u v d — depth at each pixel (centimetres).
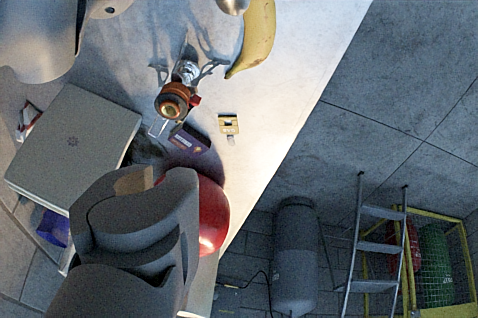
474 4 79.9
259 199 215.8
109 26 28.3
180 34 29.0
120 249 13.5
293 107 35.4
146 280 13.5
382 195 196.6
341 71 124.8
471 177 168.5
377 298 202.5
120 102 37.6
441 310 148.6
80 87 35.8
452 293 174.2
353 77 126.2
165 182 19.2
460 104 123.8
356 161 171.4
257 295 185.1
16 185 24.5
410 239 199.5
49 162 28.1
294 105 35.1
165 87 27.2
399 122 142.4
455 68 108.5
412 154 159.8
